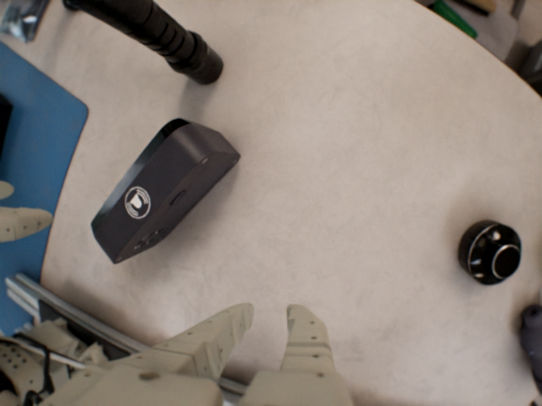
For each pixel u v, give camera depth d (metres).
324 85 0.200
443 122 0.184
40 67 0.262
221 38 0.212
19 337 0.176
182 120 0.161
